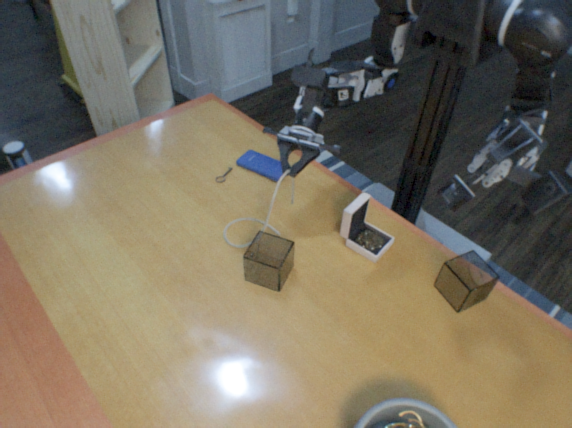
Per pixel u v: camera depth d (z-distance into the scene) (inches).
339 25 129.75
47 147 92.54
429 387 27.86
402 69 125.98
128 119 83.20
